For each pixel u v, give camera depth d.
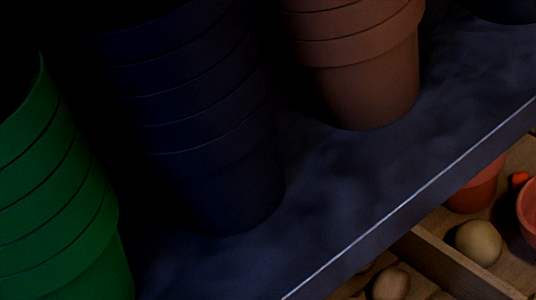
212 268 0.760
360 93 0.792
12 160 0.611
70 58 1.043
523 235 1.117
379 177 0.782
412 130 0.811
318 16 0.730
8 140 0.595
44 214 0.632
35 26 1.003
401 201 0.755
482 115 0.801
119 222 0.831
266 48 0.926
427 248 1.147
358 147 0.815
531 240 1.100
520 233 1.222
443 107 0.822
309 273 0.728
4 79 0.688
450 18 0.911
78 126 0.667
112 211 0.691
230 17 0.663
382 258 1.248
